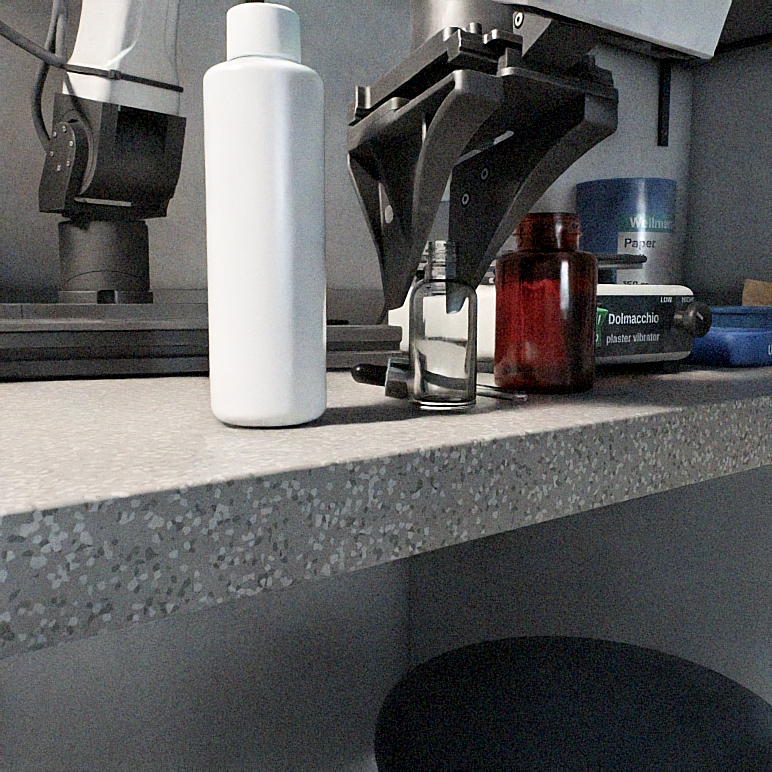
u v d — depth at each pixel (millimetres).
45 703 827
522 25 329
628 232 1040
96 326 522
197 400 435
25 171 771
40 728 826
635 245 1040
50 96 779
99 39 545
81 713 851
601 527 864
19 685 810
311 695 1034
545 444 346
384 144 383
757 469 728
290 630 1005
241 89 323
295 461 278
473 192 410
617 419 376
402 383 415
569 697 626
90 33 552
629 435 383
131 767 891
